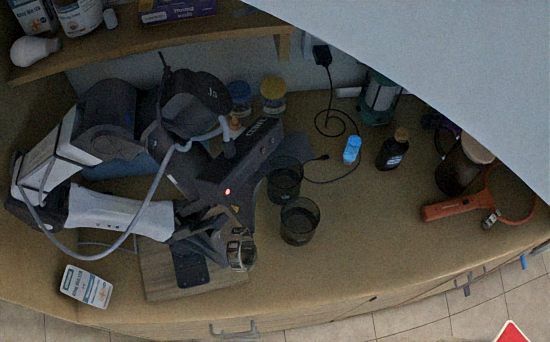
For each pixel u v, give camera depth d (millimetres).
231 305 718
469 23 109
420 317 1444
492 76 138
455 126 880
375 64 129
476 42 118
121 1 575
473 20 107
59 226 493
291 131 919
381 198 827
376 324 1445
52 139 377
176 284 726
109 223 561
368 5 103
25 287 509
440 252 758
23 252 529
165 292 717
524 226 774
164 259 751
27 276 525
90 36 541
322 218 807
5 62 497
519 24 107
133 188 848
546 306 1386
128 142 355
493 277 1502
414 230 787
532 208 786
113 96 351
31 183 409
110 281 738
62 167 395
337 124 929
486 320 1396
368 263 755
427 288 995
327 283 737
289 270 752
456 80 141
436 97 151
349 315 1246
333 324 1455
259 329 1183
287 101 966
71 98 817
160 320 700
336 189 840
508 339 943
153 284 725
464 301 1460
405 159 877
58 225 489
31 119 609
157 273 736
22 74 510
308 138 908
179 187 418
